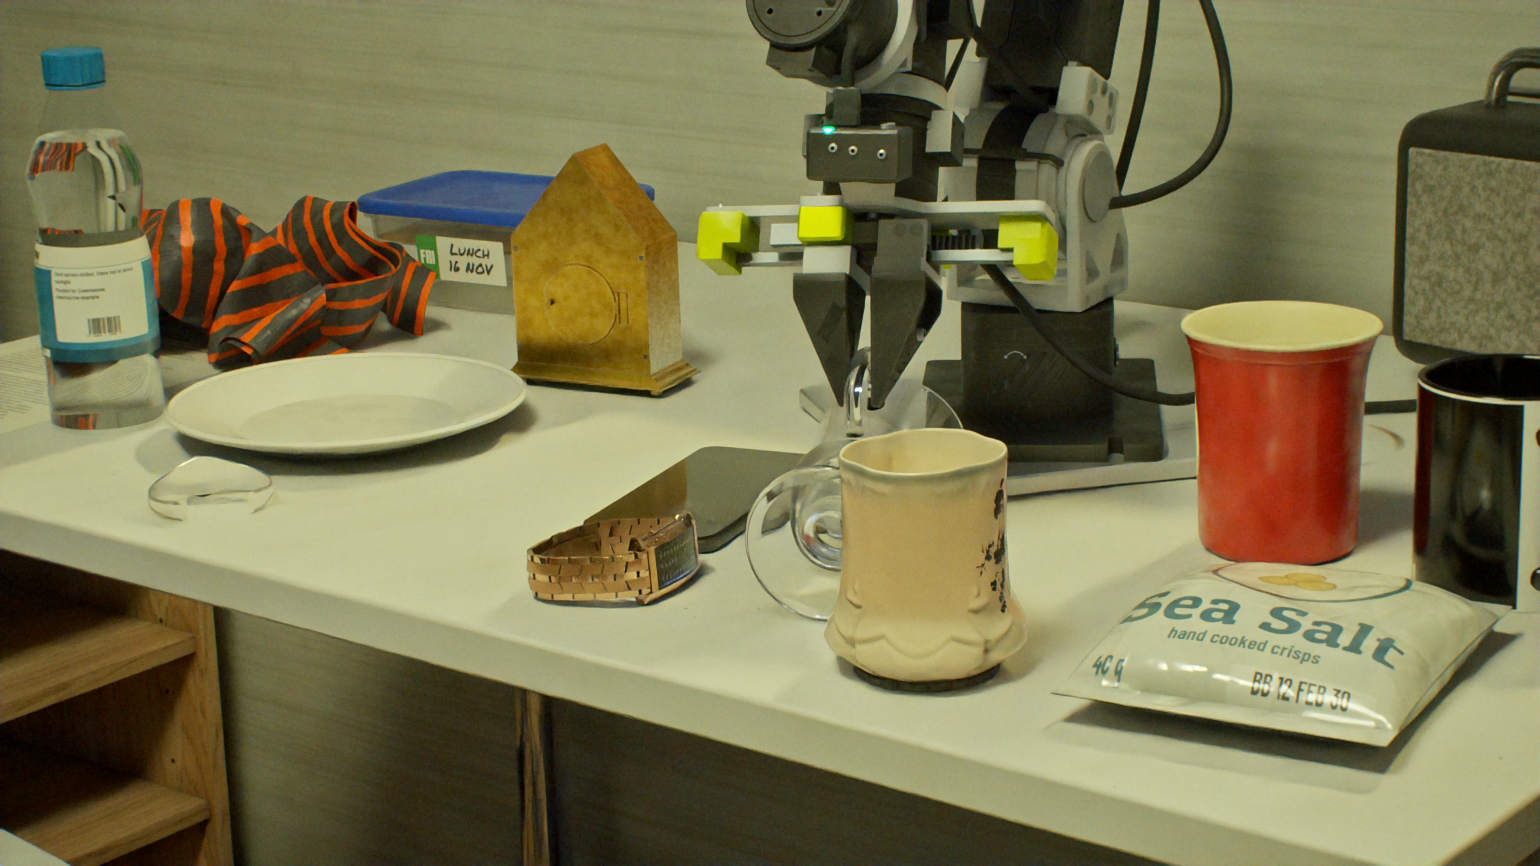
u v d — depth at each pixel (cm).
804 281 134.3
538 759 220.7
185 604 247.6
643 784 226.7
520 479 152.7
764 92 203.4
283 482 153.7
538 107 217.6
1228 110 154.5
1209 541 136.2
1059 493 147.0
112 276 161.5
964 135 151.2
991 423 152.5
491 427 163.0
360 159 231.2
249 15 235.6
